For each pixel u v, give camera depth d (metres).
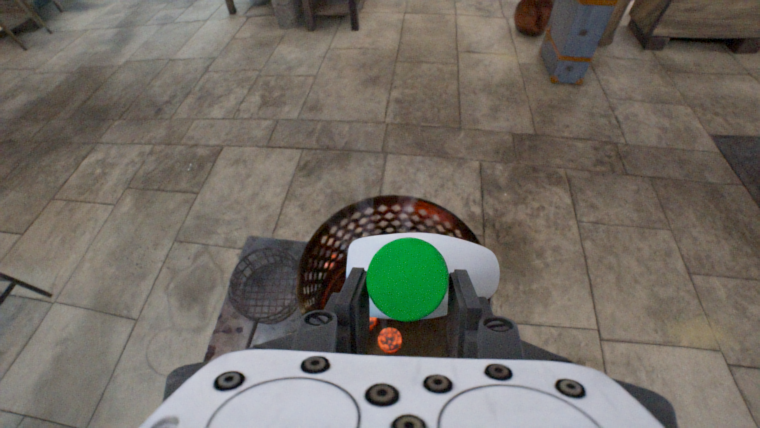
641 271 1.332
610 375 1.118
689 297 1.250
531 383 0.064
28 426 1.136
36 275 1.517
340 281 0.546
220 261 1.502
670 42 2.355
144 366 1.245
